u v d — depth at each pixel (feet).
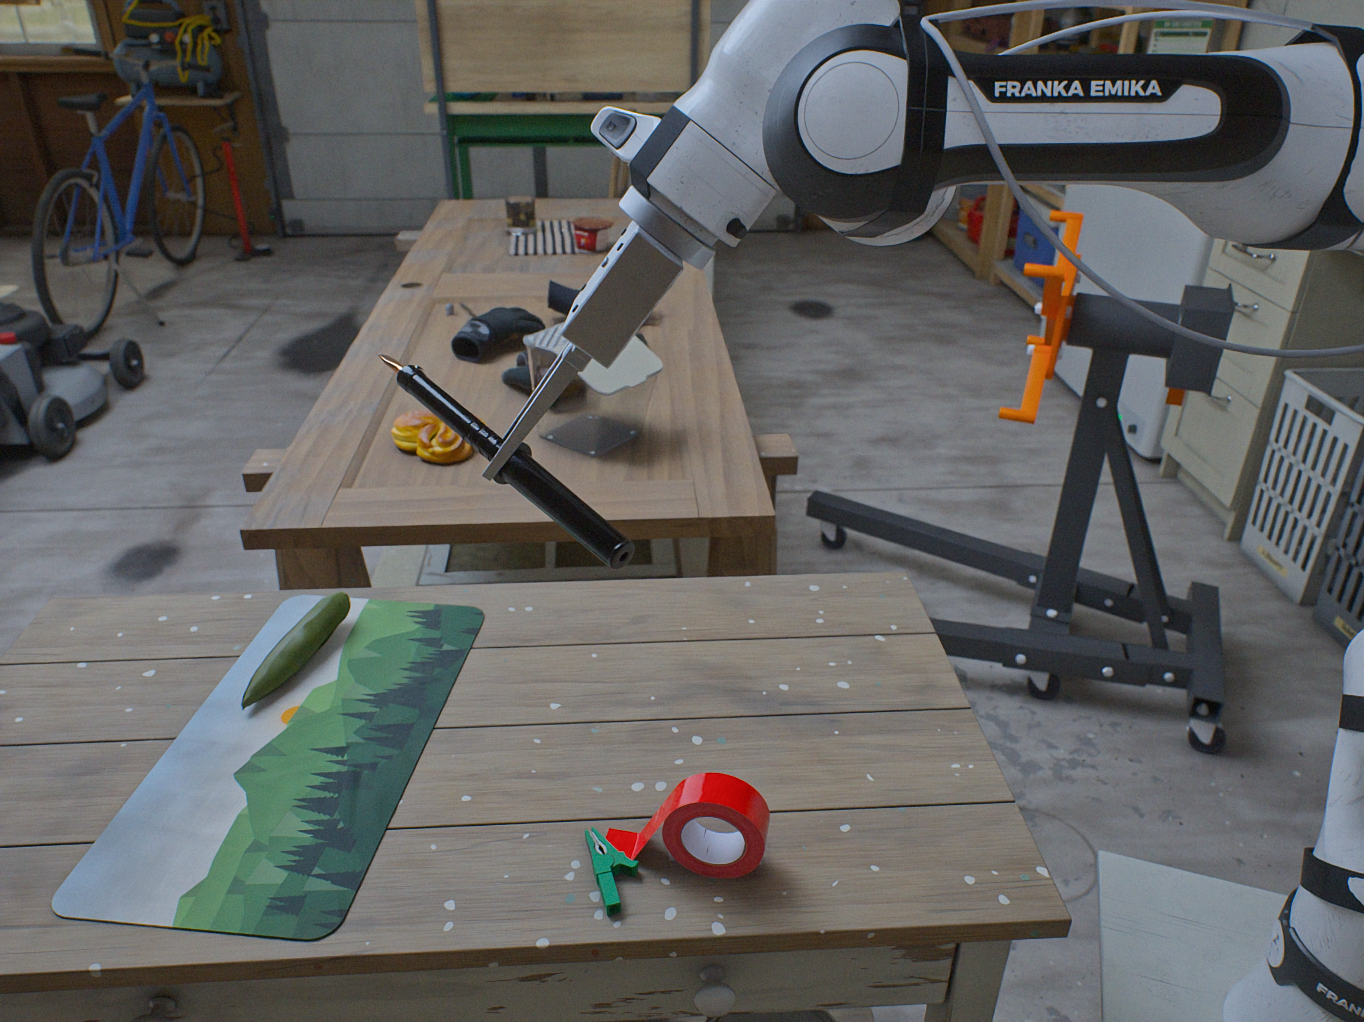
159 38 15.967
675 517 4.826
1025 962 5.486
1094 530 9.477
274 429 11.284
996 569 8.223
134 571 8.769
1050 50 15.079
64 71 16.979
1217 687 6.749
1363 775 2.486
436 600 3.841
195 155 16.832
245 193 18.135
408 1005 2.759
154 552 9.039
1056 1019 5.200
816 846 2.816
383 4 16.683
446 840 2.827
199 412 11.668
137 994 2.666
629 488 5.075
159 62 14.887
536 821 2.892
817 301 15.356
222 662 3.509
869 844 2.824
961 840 2.839
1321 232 1.796
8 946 2.528
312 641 3.457
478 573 7.065
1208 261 9.579
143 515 9.608
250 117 17.535
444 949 2.525
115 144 17.897
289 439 11.065
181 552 9.041
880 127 1.704
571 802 2.953
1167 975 3.054
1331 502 7.973
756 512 4.872
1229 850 6.169
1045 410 11.871
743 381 12.587
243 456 10.700
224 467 10.478
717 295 15.581
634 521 4.818
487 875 2.723
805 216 18.964
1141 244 10.509
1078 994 5.323
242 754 3.108
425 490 5.043
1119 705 7.322
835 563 8.950
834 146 1.725
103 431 11.209
